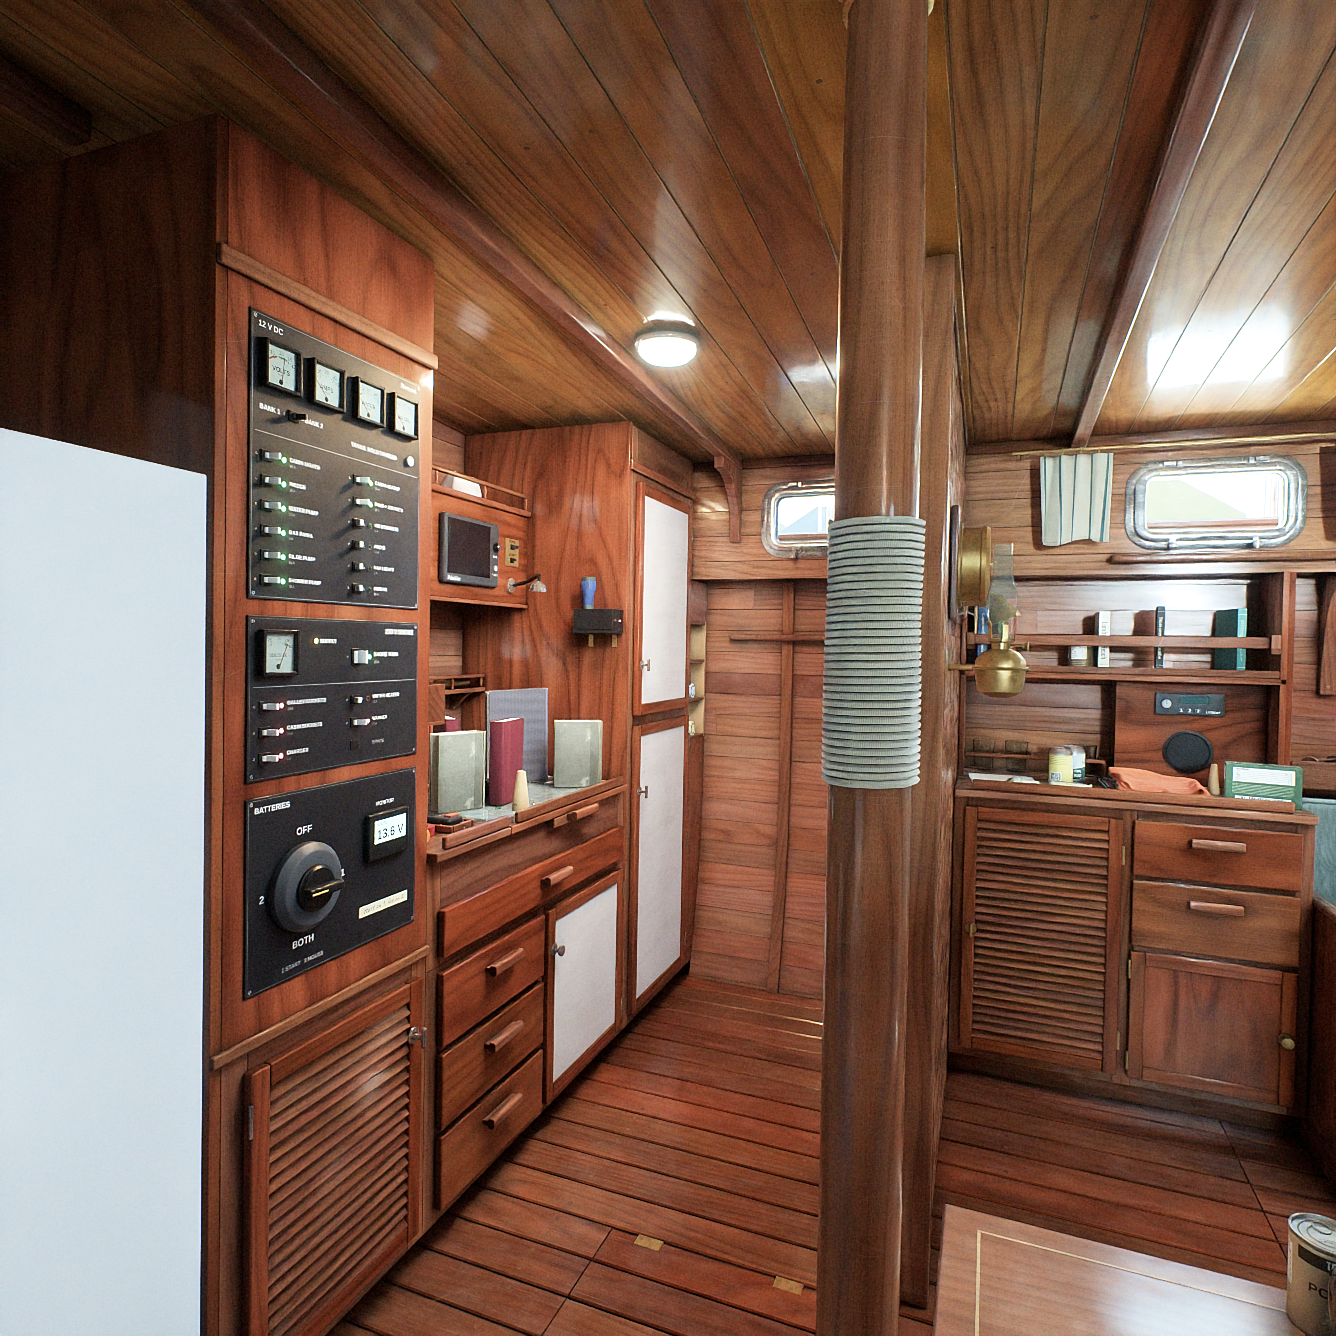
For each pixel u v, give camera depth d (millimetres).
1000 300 1773
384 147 1268
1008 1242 1157
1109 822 2348
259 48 1070
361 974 1537
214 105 1251
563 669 2699
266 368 1286
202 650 482
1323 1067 2103
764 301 1818
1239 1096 2239
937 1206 1936
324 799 1436
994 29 1051
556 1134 2192
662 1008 2969
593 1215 1884
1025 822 2428
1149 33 1048
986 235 1524
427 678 1696
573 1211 1896
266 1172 1317
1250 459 2503
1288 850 2192
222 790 1248
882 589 899
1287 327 1851
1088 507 2603
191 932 480
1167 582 2749
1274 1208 1951
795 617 3213
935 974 1619
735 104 1204
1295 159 1280
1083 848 2381
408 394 1615
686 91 1182
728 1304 1642
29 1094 398
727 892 3272
